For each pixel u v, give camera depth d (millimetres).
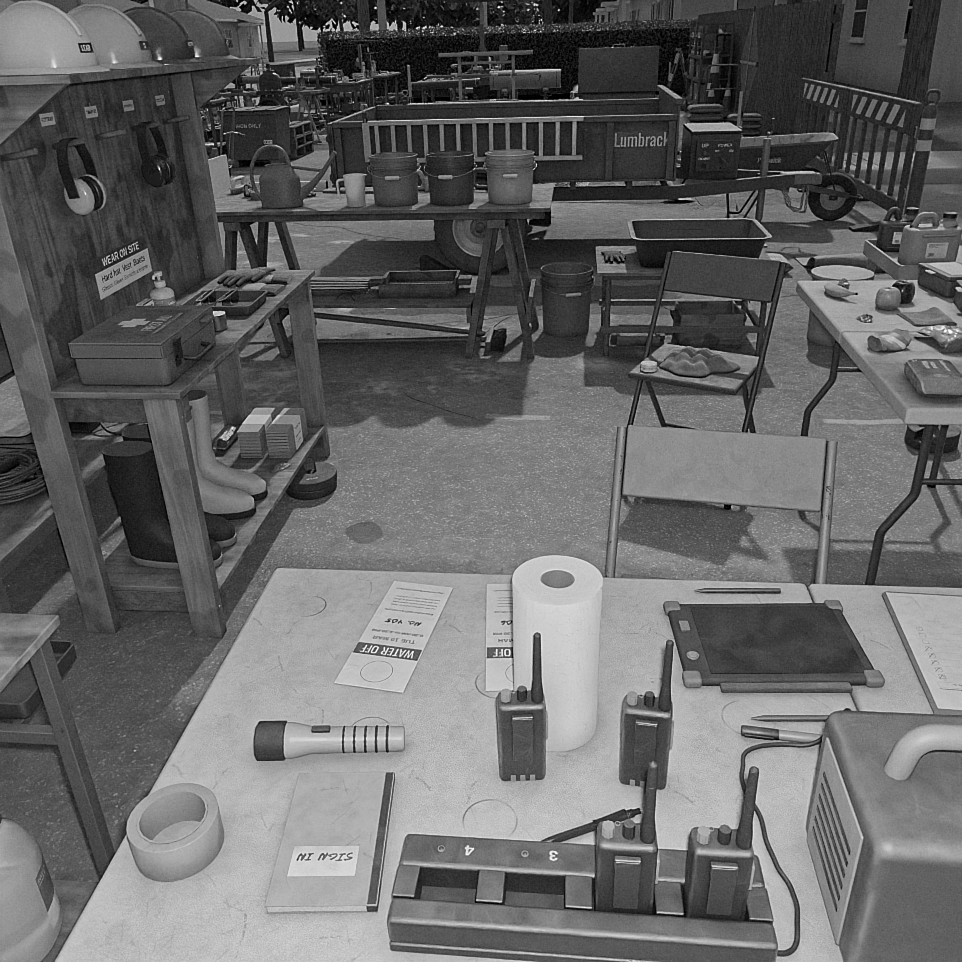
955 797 816
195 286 3293
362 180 4447
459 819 1049
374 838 1013
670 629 1368
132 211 2835
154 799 1028
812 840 960
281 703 1242
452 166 4353
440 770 1120
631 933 854
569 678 1090
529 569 1109
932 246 4366
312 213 4436
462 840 958
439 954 891
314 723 1203
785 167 7503
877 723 905
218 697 1257
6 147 2203
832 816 888
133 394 2259
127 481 2551
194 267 3305
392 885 970
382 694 1252
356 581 1514
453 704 1229
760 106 13734
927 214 4367
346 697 1249
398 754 1147
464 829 1036
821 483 1814
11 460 3010
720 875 833
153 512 2620
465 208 4366
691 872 851
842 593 1440
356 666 1306
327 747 1130
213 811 1010
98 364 2281
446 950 886
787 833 1017
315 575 1535
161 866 971
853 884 828
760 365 3187
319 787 1085
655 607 1421
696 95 16589
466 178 4411
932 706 1193
